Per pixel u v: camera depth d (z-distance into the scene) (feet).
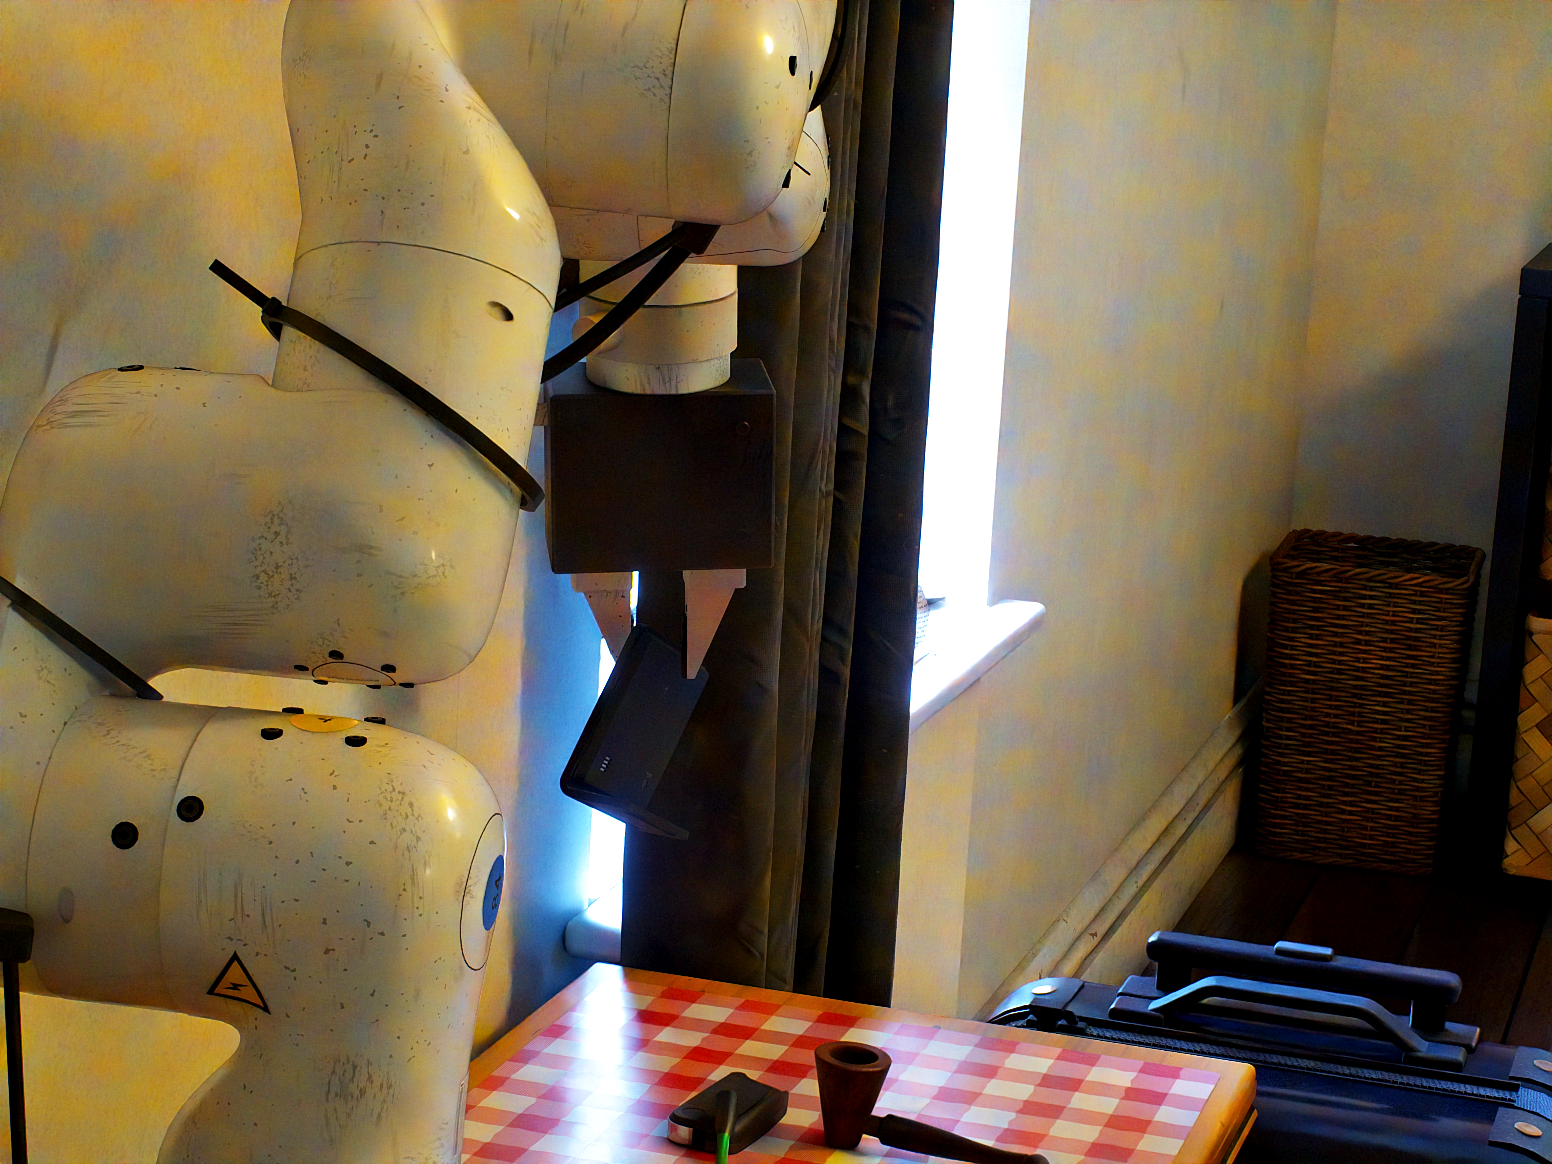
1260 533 14.522
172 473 3.448
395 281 3.498
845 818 6.879
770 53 3.759
